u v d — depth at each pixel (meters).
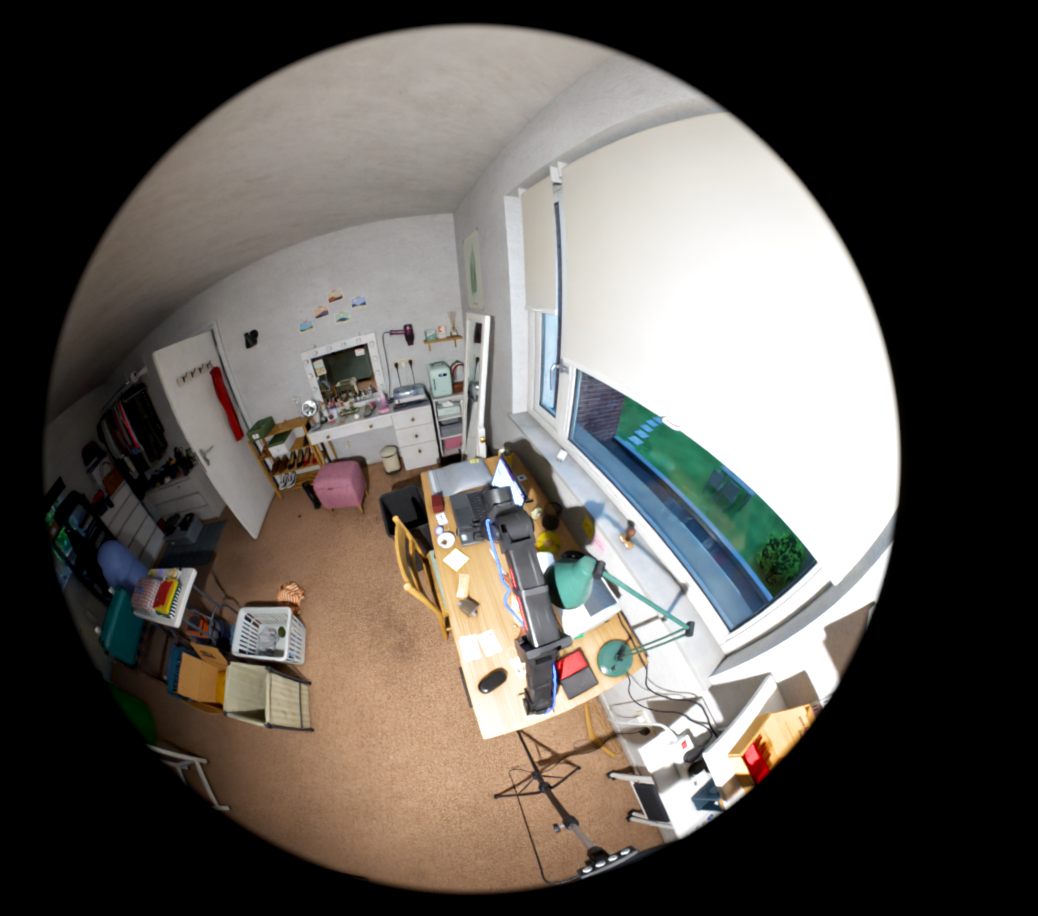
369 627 1.372
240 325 1.574
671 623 0.495
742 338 0.259
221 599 1.346
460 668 0.703
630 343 0.574
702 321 0.338
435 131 0.453
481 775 0.616
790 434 0.201
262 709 0.691
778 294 0.144
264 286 1.477
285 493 2.524
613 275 0.533
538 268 0.872
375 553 1.869
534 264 0.887
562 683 0.558
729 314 0.268
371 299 1.909
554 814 0.347
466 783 0.577
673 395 0.483
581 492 0.984
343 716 0.858
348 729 0.794
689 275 0.318
